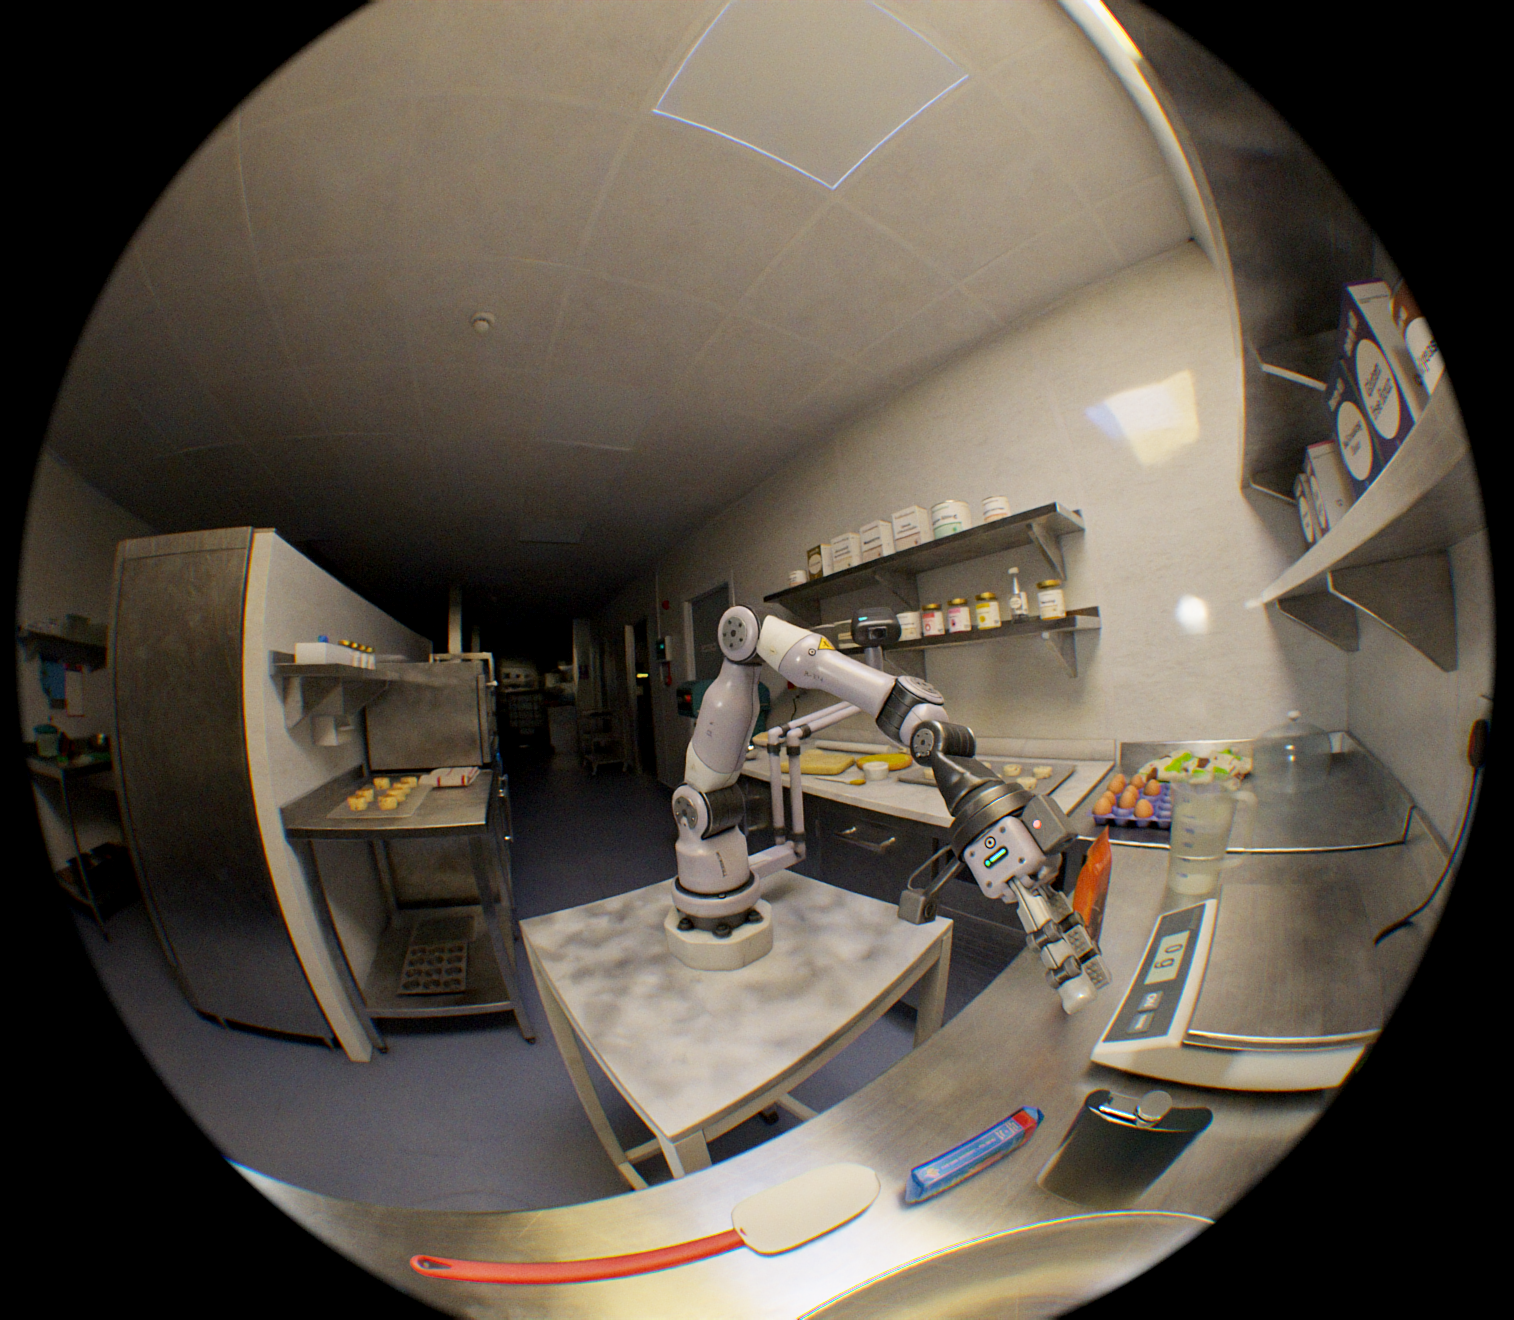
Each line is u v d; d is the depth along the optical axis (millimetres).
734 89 489
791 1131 214
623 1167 457
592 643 8175
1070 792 950
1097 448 1144
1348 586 202
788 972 442
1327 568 213
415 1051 767
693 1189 149
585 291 1152
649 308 1294
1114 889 470
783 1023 348
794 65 415
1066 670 1240
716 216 920
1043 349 1243
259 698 714
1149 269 768
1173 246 636
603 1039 314
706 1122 220
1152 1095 79
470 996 979
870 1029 1120
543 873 2545
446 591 4979
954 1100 216
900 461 1935
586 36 258
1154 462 974
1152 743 1006
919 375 1758
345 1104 373
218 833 539
